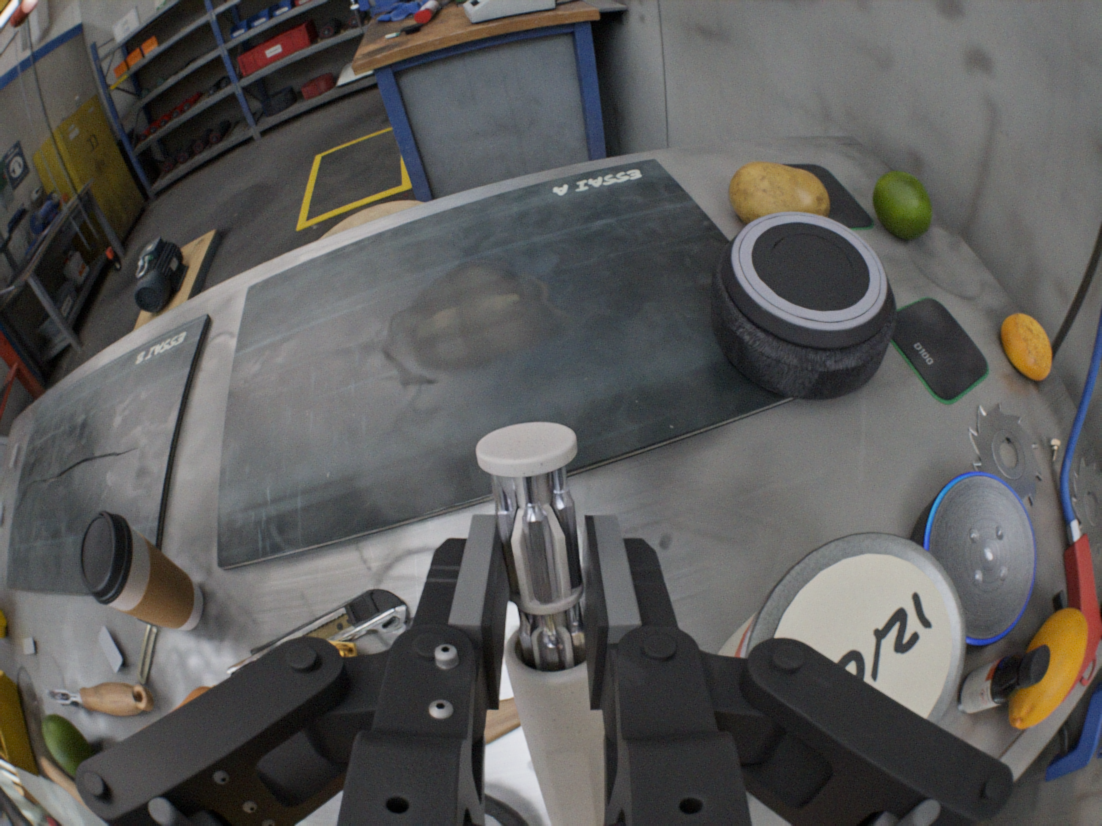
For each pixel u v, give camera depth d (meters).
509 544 0.097
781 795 0.056
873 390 0.335
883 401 0.329
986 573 0.216
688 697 0.060
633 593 0.083
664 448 0.337
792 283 0.304
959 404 0.314
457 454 0.346
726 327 0.335
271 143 3.200
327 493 0.342
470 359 0.389
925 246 0.416
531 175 0.543
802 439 0.324
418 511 0.326
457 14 1.323
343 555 0.324
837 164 0.509
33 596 0.316
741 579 0.281
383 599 0.295
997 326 0.347
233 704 0.052
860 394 0.335
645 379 0.358
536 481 0.094
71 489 0.385
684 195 0.474
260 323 0.460
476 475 0.335
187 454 0.394
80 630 0.295
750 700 0.062
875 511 0.286
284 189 2.595
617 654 0.069
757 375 0.332
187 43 2.635
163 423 0.409
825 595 0.161
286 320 0.454
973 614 0.205
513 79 1.366
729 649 0.210
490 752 0.243
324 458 0.359
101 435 0.421
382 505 0.332
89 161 2.253
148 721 0.248
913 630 0.143
